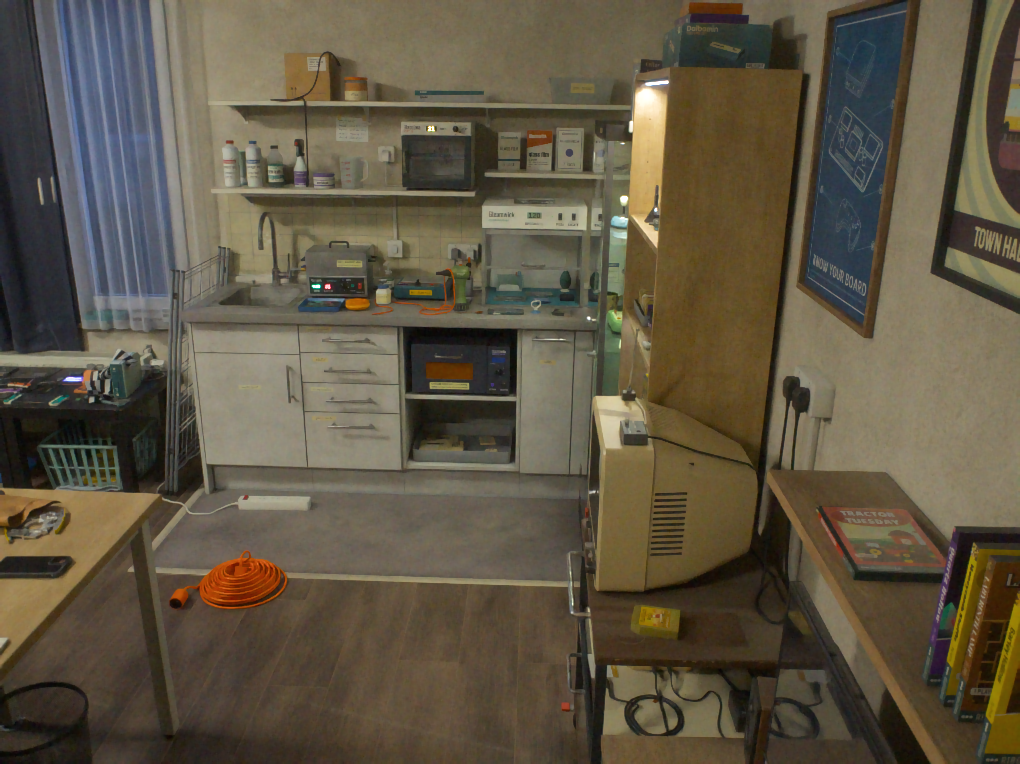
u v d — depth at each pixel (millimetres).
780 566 2036
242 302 3925
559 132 3738
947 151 1241
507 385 3621
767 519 2160
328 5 3663
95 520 2031
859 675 1526
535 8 3644
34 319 4114
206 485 3785
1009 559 793
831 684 1192
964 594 838
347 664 2684
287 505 3667
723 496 1824
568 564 2006
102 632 2810
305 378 3606
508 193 3902
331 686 2582
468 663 2701
